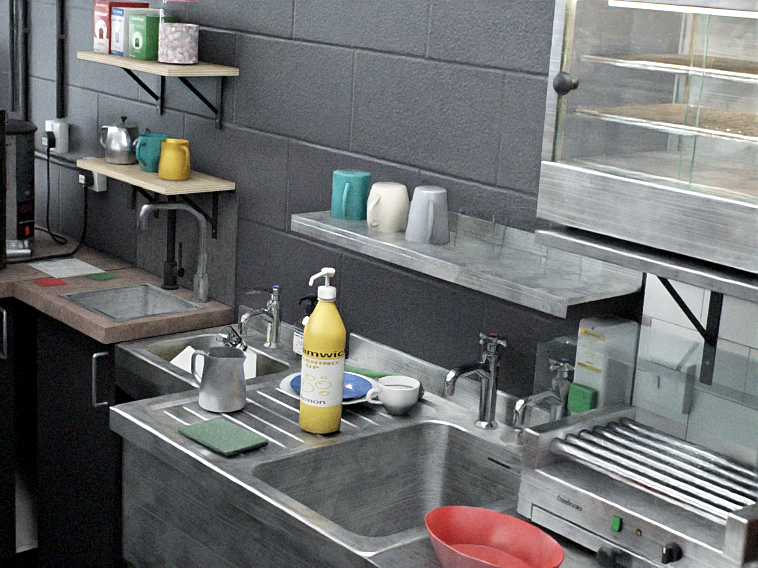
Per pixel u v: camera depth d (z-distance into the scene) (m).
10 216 3.698
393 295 2.773
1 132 3.284
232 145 3.171
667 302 2.218
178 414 2.503
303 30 2.906
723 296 2.130
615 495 1.974
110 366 3.072
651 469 1.964
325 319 2.395
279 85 2.997
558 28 1.873
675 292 2.057
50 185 3.937
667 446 2.065
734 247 1.688
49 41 3.836
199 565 2.327
